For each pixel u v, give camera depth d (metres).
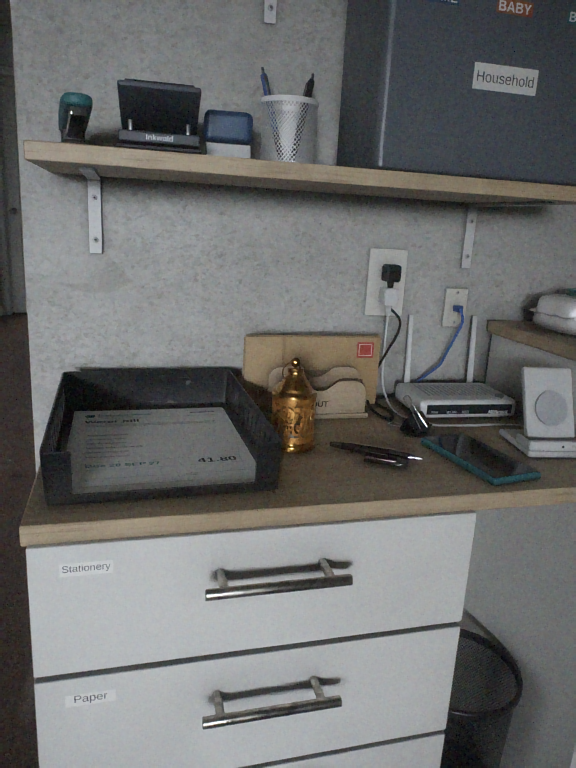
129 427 0.840
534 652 0.974
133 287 0.945
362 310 1.056
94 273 0.925
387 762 0.773
